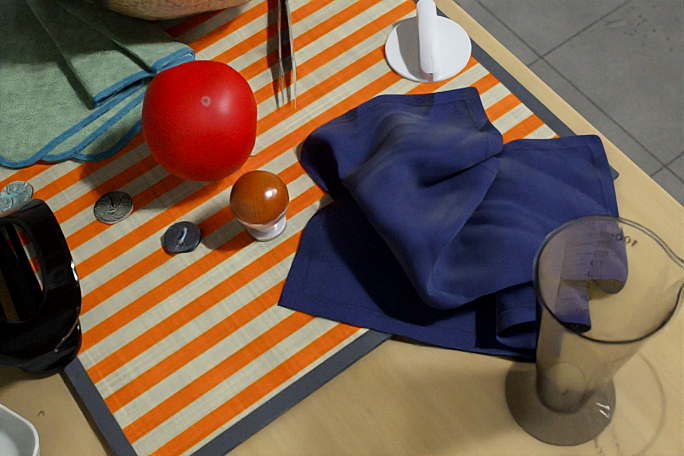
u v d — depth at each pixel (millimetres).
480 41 536
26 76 532
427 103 509
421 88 516
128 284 468
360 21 544
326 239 465
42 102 522
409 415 428
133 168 504
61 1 539
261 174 450
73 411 441
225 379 438
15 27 556
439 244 428
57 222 448
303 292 456
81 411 441
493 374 435
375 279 456
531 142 486
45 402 444
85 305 464
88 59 523
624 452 412
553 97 512
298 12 552
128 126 514
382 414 429
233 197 449
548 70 1649
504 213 449
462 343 442
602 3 1717
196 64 457
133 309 461
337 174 490
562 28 1694
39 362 444
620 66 1641
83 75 518
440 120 499
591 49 1665
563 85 1630
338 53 533
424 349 443
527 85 518
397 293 453
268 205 444
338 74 526
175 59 520
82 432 435
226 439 424
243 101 453
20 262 471
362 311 448
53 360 445
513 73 522
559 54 1665
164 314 458
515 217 446
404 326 444
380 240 464
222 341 448
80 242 482
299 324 450
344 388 437
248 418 428
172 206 489
